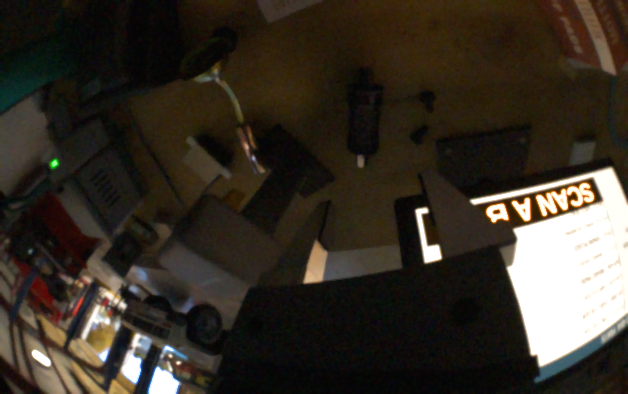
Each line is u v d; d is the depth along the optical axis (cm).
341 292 6.1
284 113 25.9
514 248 5.7
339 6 18.0
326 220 12.1
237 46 21.2
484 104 22.2
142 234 44.0
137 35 14.9
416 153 27.4
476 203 16.1
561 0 8.7
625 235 8.6
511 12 14.7
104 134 27.8
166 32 17.3
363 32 19.6
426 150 26.9
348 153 28.4
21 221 131.9
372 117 22.0
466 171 27.4
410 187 30.5
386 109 24.5
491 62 19.1
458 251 6.4
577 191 12.9
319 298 6.2
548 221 13.2
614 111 16.1
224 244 13.0
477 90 21.4
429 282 5.0
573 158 22.9
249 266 13.5
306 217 35.9
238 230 14.4
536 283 11.5
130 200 33.8
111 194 29.5
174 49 19.3
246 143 25.4
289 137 27.3
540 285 11.2
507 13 14.9
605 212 10.7
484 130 24.2
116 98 16.6
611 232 9.7
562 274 10.8
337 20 19.0
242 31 20.1
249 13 18.8
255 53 21.7
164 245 12.5
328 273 215.3
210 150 27.3
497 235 6.1
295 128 27.0
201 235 12.0
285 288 7.1
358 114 21.9
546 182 14.6
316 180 30.9
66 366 260.3
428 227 16.5
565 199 13.2
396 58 20.8
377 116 22.4
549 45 15.5
